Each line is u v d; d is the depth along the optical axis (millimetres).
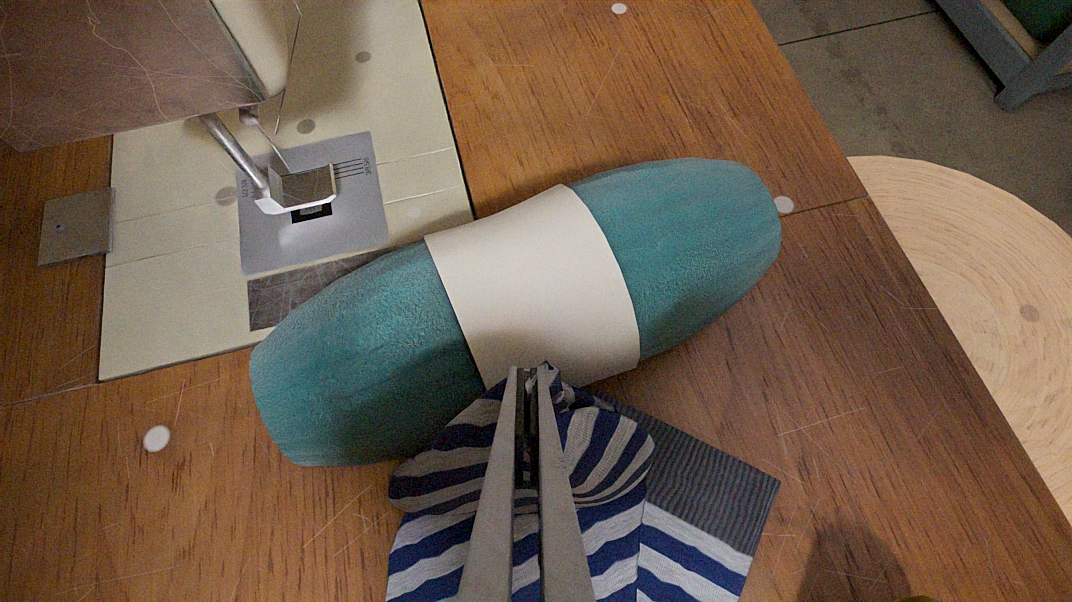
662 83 314
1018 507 220
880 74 1299
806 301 258
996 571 211
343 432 179
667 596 209
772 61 319
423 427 183
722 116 304
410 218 282
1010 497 222
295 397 176
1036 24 1184
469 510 198
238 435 240
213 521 226
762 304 258
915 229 430
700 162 210
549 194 203
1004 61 1220
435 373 175
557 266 182
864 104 1264
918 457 229
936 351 247
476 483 182
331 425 177
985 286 410
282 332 187
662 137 299
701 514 220
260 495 230
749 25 331
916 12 1377
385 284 183
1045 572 211
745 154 293
